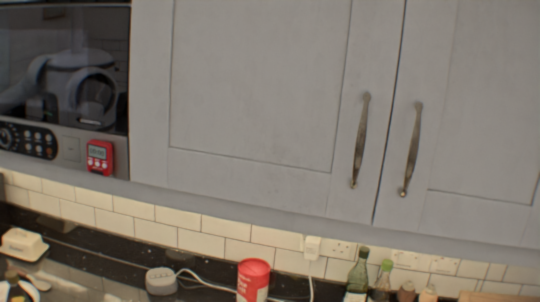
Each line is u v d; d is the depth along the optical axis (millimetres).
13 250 1385
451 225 808
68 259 1432
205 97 847
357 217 847
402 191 787
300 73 791
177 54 831
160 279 1333
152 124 882
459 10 689
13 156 1034
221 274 1387
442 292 1247
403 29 718
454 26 694
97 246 1477
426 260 1226
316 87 793
